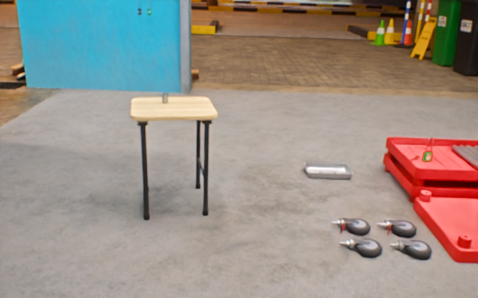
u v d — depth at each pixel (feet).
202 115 5.352
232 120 10.251
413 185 6.387
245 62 18.315
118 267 4.798
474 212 5.899
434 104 12.403
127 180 6.918
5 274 4.598
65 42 12.204
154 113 5.350
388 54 22.093
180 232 5.513
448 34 18.437
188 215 5.925
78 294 4.357
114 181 6.868
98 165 7.448
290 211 6.132
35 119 9.780
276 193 6.655
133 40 12.155
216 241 5.345
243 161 7.839
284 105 11.742
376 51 23.050
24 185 6.625
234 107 11.375
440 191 6.360
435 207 6.009
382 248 5.173
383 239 5.527
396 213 6.190
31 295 4.308
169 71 12.464
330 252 5.211
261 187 6.837
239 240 5.384
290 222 5.843
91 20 11.969
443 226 5.520
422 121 10.701
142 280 4.601
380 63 19.207
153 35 12.095
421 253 5.079
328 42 26.295
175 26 11.994
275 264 4.945
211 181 6.984
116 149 8.192
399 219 6.029
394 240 5.512
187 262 4.924
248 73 15.991
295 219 5.924
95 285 4.499
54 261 4.857
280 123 10.151
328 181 7.145
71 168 7.290
